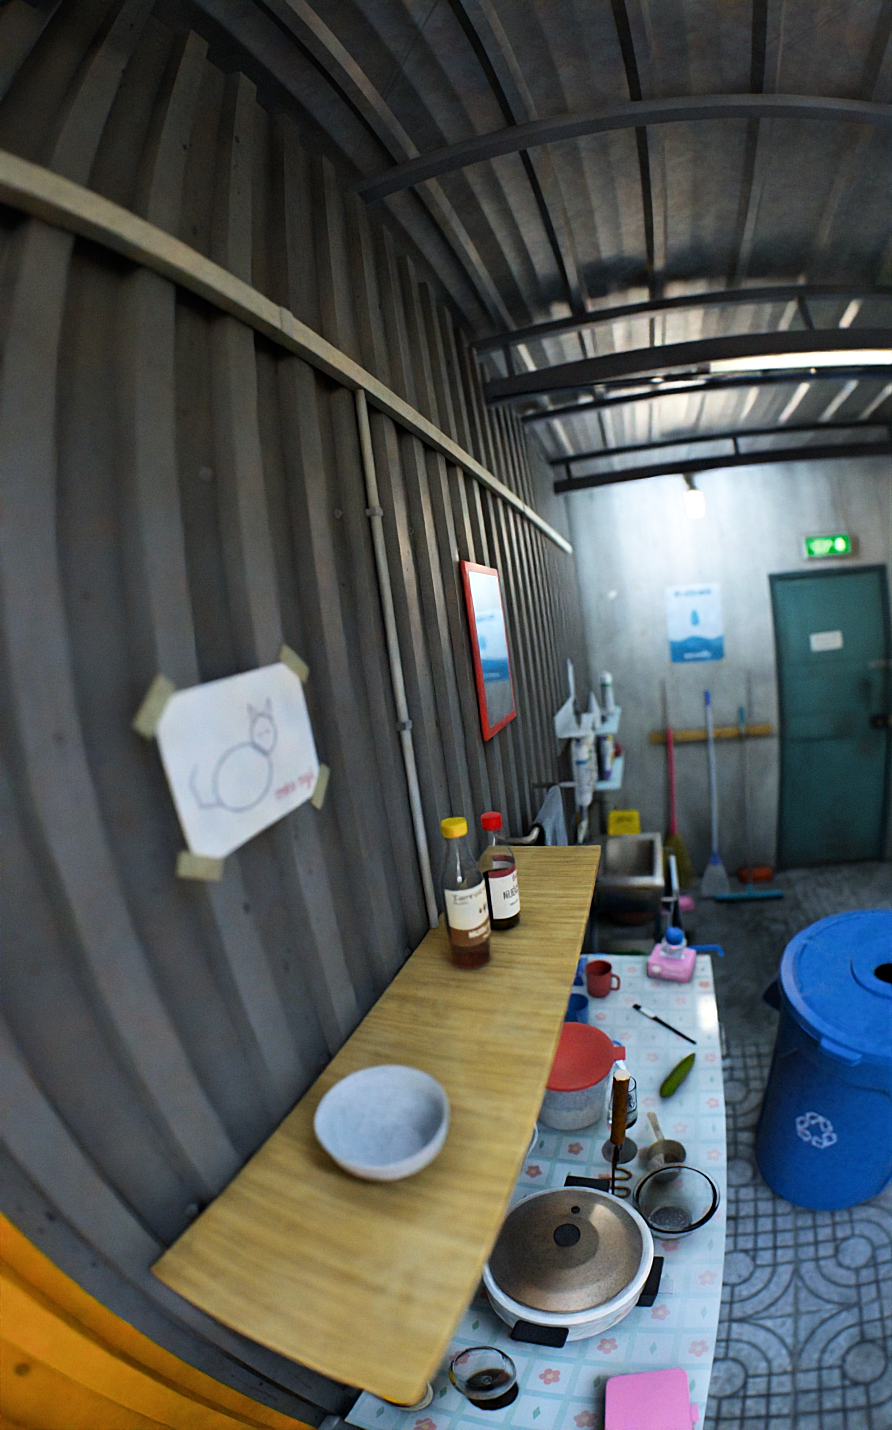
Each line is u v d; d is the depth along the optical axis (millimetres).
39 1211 183
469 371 1368
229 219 445
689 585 3046
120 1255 205
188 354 436
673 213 883
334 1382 323
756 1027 1803
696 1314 377
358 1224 292
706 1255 495
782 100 428
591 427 2358
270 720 504
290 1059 454
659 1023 1166
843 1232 712
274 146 530
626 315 1291
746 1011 1922
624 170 756
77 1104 255
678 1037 1098
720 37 340
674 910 2100
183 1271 221
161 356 380
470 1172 342
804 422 2233
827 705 2835
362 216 777
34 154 215
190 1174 312
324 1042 542
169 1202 287
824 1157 852
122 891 345
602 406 1986
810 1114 918
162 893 380
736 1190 1062
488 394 1487
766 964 2199
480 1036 528
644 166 728
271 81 471
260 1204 308
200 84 367
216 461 478
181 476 436
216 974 411
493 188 831
